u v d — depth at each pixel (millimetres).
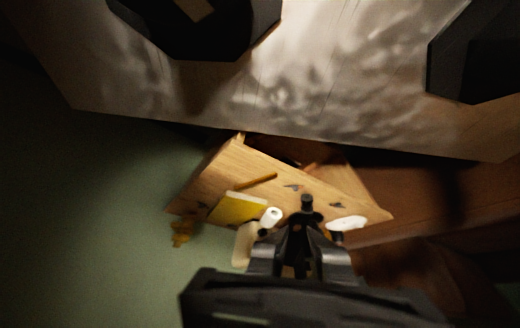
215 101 299
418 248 763
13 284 307
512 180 411
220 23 195
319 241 160
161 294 402
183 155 761
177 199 471
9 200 378
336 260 128
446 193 489
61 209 414
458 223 474
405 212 539
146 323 358
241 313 102
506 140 337
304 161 862
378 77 260
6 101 522
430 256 789
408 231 533
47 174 448
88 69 267
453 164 518
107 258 396
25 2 211
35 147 477
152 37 226
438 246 964
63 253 365
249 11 203
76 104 314
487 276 1039
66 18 221
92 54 251
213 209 466
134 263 415
